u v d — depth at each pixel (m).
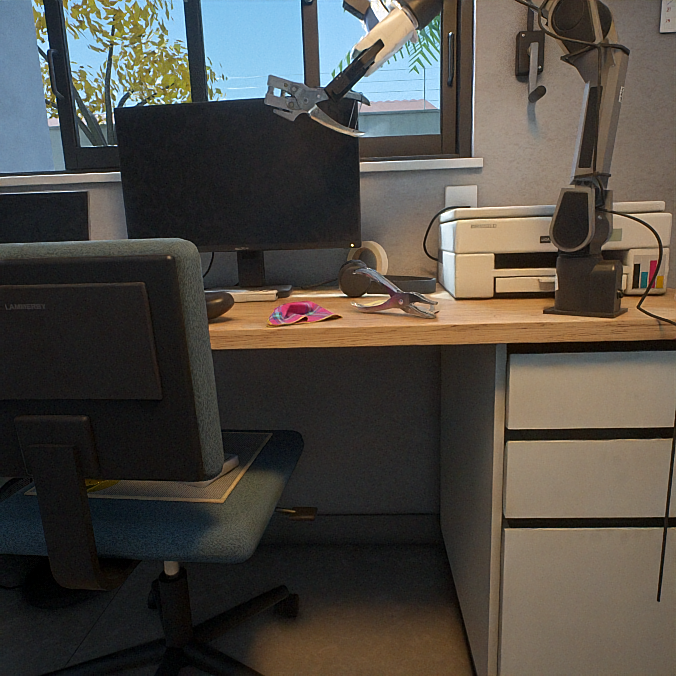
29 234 1.104
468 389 1.001
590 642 0.842
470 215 0.974
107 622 1.230
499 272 0.962
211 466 0.674
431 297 1.042
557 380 0.758
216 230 1.170
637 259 0.938
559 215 0.750
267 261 1.371
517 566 0.821
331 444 1.465
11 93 3.442
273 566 1.420
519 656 0.853
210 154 1.138
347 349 1.409
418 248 1.347
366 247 1.295
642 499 0.789
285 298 1.109
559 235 0.754
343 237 1.141
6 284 0.611
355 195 1.120
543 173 1.296
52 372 0.632
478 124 1.280
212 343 0.750
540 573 0.822
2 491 1.287
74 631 1.205
